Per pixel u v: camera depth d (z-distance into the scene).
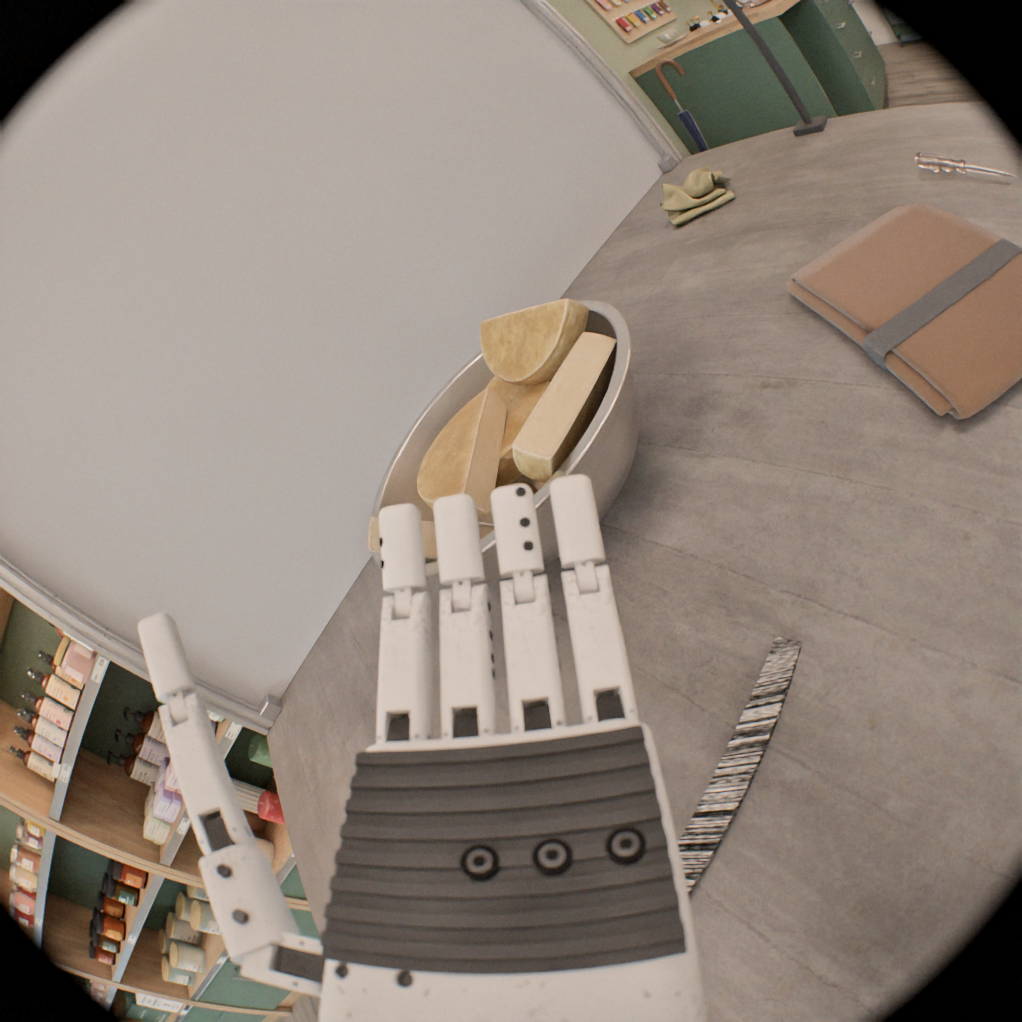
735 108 1.161
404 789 0.100
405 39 0.505
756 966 0.138
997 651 0.141
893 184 0.333
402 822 0.093
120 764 0.827
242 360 0.548
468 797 0.097
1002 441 0.179
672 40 1.167
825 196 0.413
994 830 0.096
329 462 0.641
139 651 0.532
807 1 0.876
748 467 0.328
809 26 1.002
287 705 0.641
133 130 0.363
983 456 0.188
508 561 0.152
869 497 0.244
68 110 0.287
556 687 0.128
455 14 0.521
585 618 0.139
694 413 0.399
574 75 0.663
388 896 0.076
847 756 0.180
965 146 0.255
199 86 0.387
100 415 0.461
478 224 0.663
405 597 0.156
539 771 0.099
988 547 0.168
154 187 0.415
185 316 0.493
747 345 0.394
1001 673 0.135
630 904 0.067
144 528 0.523
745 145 0.642
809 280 0.346
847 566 0.236
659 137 0.759
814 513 0.270
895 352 0.252
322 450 0.633
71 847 0.789
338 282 0.586
